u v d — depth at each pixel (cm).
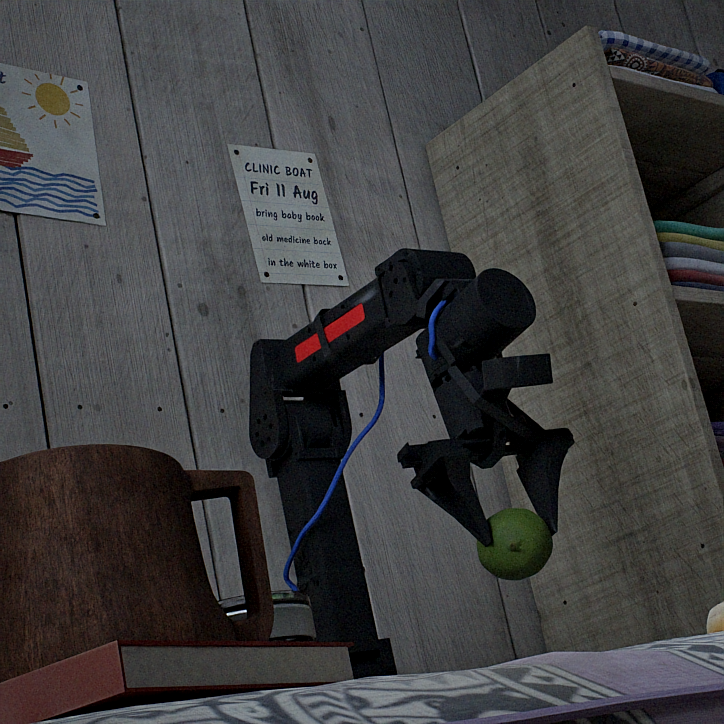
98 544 80.0
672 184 277.9
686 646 66.4
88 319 201.9
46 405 193.4
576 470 230.6
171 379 206.9
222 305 217.6
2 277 196.3
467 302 134.5
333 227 237.7
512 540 131.0
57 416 193.2
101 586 78.9
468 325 134.7
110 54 222.0
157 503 83.1
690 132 259.2
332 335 150.8
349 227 240.4
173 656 53.3
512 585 234.3
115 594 78.9
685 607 214.7
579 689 58.1
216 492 89.9
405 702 53.2
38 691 52.0
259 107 237.7
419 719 52.2
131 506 81.8
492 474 240.7
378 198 247.4
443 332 136.8
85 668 51.3
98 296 204.3
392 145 254.5
